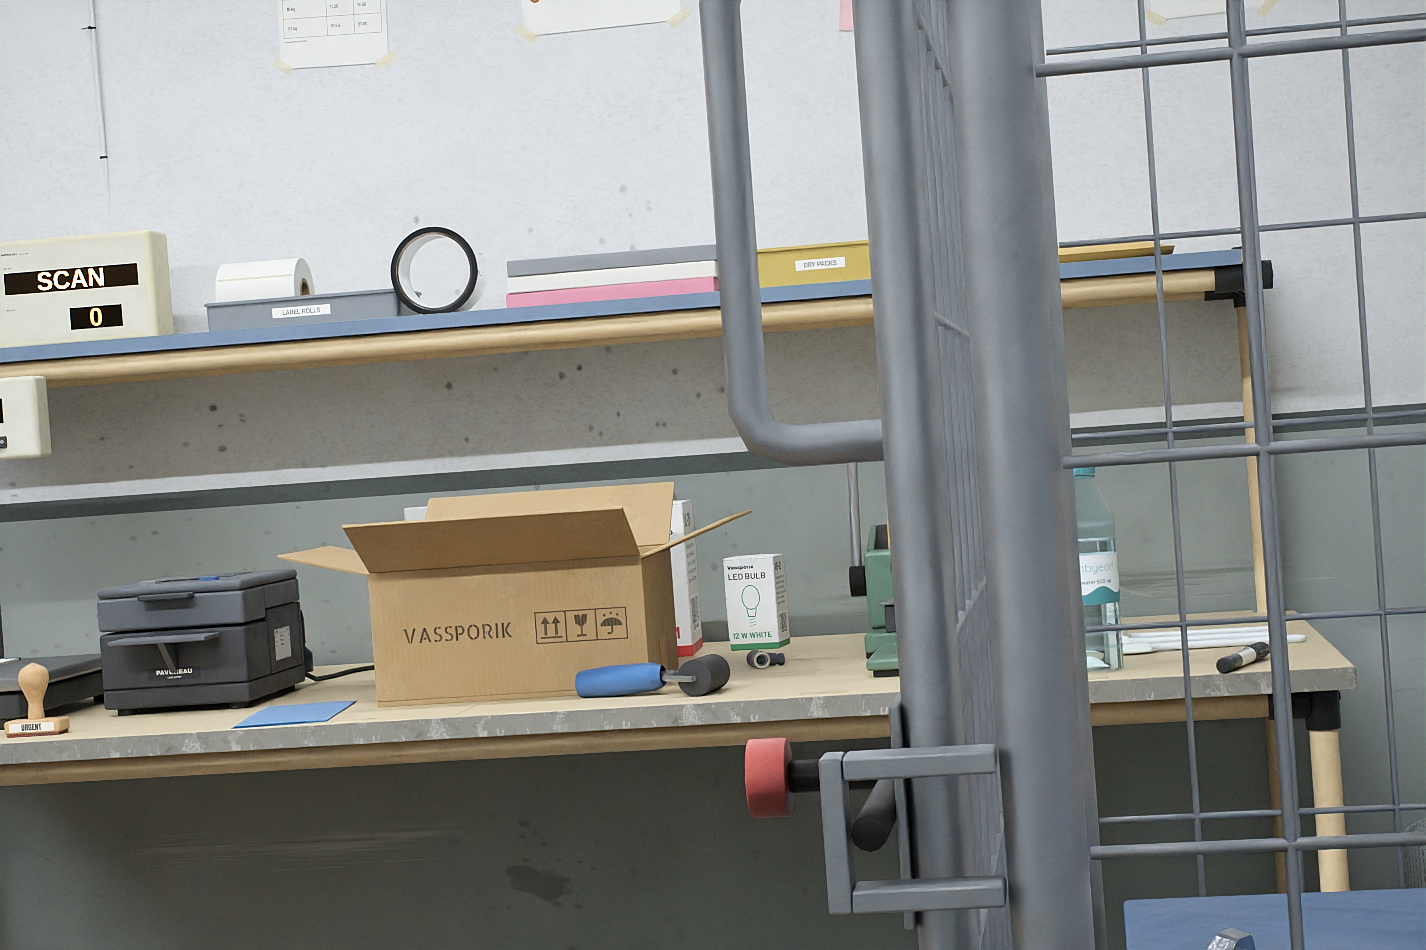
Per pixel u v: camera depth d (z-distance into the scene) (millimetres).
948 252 960
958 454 911
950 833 672
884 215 670
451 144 3371
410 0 3374
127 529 3447
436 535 2677
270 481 3417
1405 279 3200
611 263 3100
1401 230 3199
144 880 3456
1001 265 640
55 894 3474
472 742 2628
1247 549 3235
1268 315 3225
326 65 3391
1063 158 3257
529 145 3356
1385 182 3200
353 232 3393
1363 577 3216
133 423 3443
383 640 2753
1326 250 3213
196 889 3446
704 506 3334
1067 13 3252
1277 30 1302
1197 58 641
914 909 647
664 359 3337
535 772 3375
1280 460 3227
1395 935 1182
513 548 2704
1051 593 642
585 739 2610
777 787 759
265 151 3407
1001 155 640
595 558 2722
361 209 3390
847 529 3307
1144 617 3219
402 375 3388
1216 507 3240
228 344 3134
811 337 3308
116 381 3390
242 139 3411
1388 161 3199
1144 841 3263
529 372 3363
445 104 3370
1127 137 3245
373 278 3390
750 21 3310
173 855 3449
